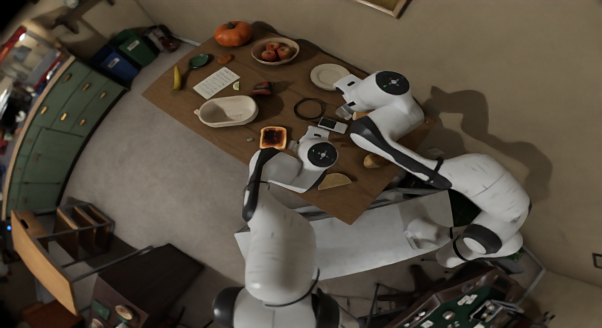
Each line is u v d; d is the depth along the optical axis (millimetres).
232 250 1510
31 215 558
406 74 798
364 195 873
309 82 880
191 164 1518
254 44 866
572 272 1173
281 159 469
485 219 354
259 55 838
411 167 371
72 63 629
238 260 1509
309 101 874
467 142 1000
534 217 1109
